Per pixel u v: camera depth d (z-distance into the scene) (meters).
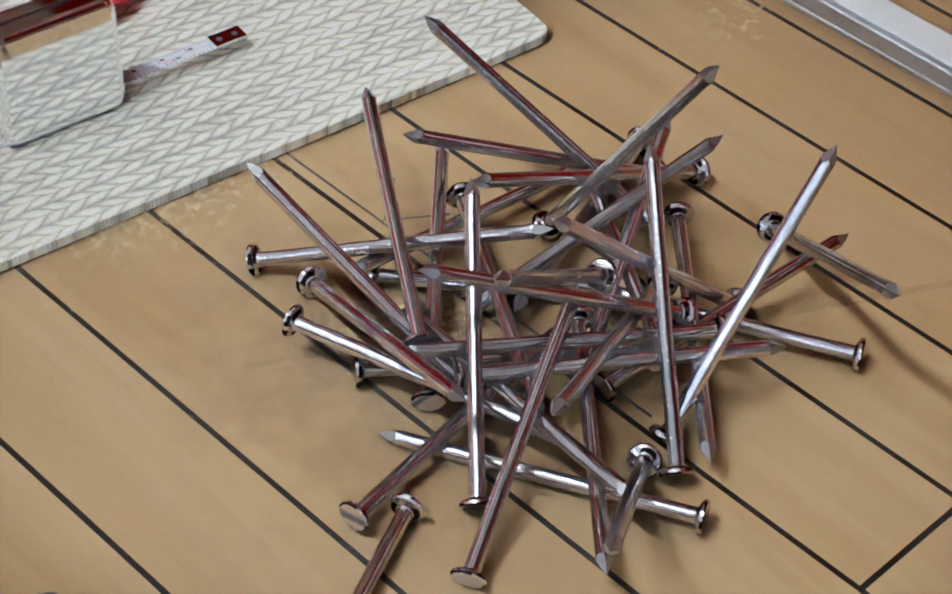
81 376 0.587
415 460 0.558
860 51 0.703
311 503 0.557
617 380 0.584
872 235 0.639
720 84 0.688
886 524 0.559
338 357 0.596
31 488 0.558
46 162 0.645
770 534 0.555
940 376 0.598
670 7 0.717
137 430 0.574
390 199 0.598
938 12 0.719
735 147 0.666
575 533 0.553
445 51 0.690
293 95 0.671
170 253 0.624
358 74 0.680
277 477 0.563
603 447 0.575
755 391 0.591
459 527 0.553
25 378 0.586
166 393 0.584
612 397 0.581
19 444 0.569
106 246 0.625
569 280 0.565
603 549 0.533
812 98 0.684
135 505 0.555
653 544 0.551
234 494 0.559
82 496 0.557
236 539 0.548
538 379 0.560
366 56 0.687
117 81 0.656
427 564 0.544
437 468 0.567
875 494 0.566
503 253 0.628
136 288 0.613
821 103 0.683
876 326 0.611
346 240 0.630
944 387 0.595
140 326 0.602
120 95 0.660
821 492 0.566
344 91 0.674
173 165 0.646
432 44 0.692
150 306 0.608
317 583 0.539
